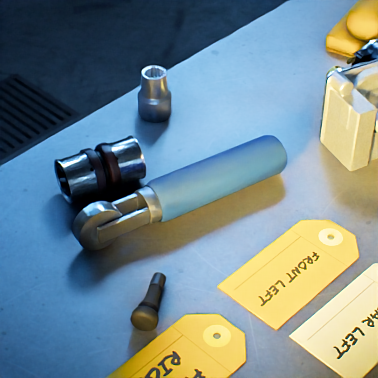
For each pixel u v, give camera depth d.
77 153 0.717
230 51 0.846
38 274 0.607
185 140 0.732
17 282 0.600
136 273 0.609
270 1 2.696
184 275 0.607
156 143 0.729
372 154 0.708
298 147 0.725
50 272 0.609
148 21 2.591
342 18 0.867
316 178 0.693
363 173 0.698
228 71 0.818
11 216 0.655
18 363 0.544
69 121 2.185
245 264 0.615
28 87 2.315
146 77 0.733
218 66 0.825
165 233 0.641
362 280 0.602
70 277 0.605
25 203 0.667
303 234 0.640
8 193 0.676
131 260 0.619
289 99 0.781
